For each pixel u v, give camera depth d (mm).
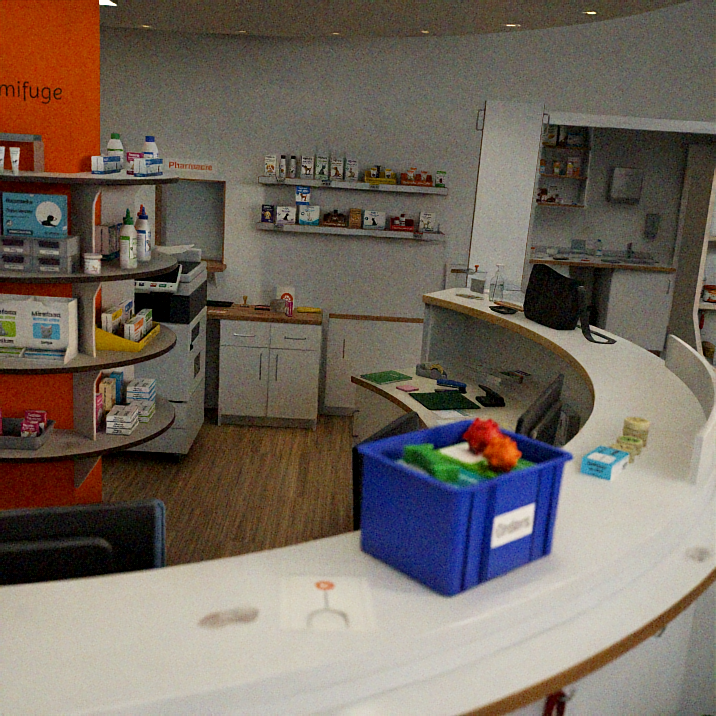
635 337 8397
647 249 8824
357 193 5776
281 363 5628
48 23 2857
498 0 3507
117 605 1388
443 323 4675
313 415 5710
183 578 1485
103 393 3326
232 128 5676
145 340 3208
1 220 2819
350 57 5579
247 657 1271
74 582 1450
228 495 4633
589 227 8760
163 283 4592
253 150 5709
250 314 5615
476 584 1513
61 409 3159
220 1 3991
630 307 8330
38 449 2954
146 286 4573
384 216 5665
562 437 3426
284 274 5897
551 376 4279
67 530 1533
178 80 5606
